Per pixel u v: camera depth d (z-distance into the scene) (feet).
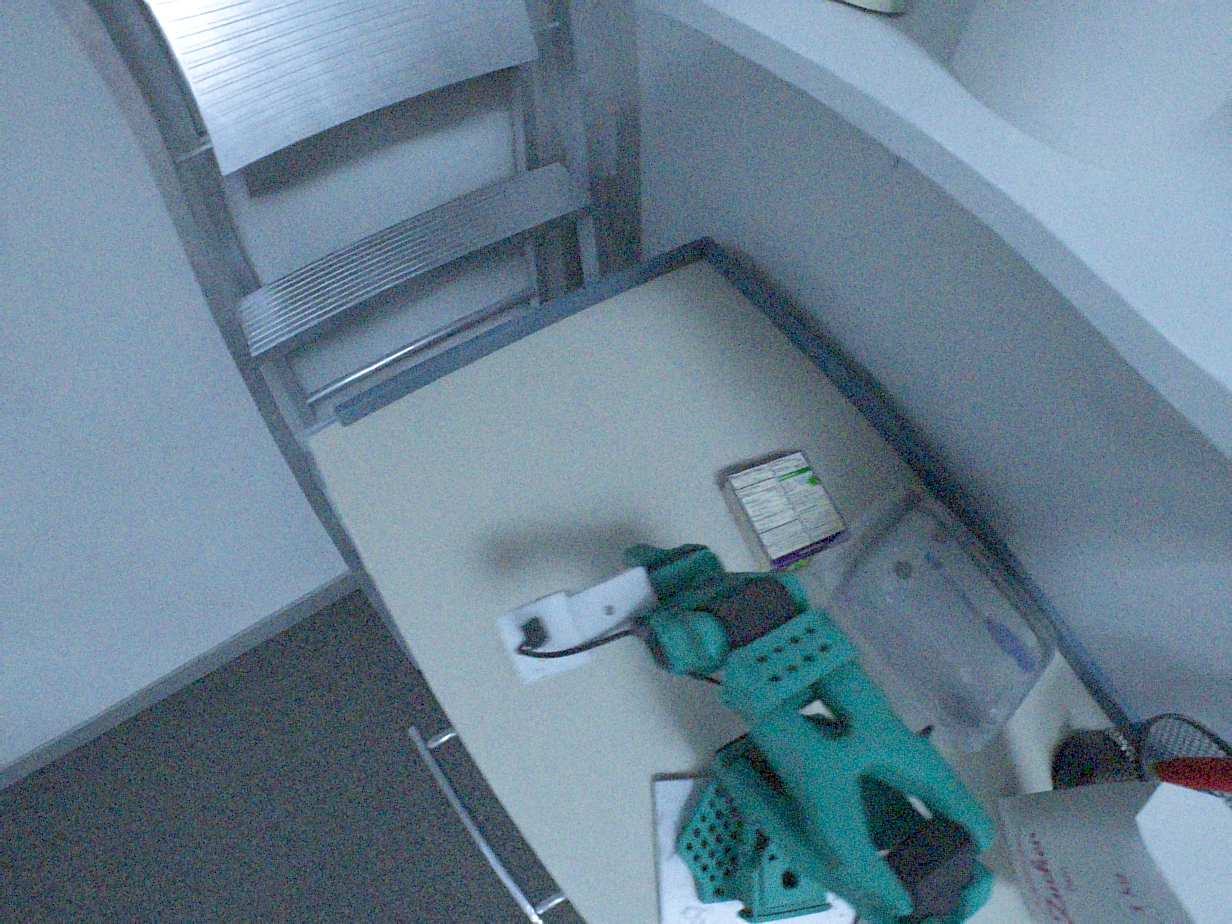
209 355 2.443
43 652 2.940
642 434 1.864
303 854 3.603
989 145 0.714
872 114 0.765
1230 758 1.010
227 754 3.893
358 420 1.845
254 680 4.198
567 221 2.475
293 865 3.554
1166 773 1.111
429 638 1.545
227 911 3.341
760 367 2.007
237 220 2.079
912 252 1.648
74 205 1.619
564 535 1.700
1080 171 0.716
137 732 3.875
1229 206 0.704
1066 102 0.682
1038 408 1.504
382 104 1.734
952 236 1.498
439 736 1.625
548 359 1.986
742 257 2.329
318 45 1.538
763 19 0.862
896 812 0.819
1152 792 0.885
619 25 2.142
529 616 1.002
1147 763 1.163
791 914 1.022
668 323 2.080
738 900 1.152
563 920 3.531
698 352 2.024
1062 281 0.645
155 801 3.644
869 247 1.780
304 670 4.276
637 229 2.850
